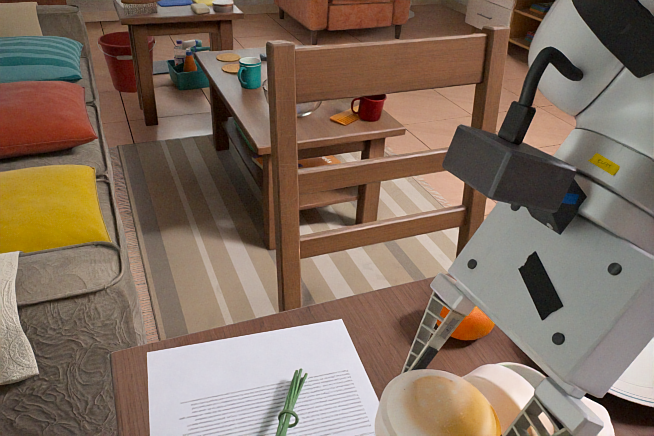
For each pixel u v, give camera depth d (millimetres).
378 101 1817
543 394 282
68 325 892
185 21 2556
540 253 307
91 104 1945
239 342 560
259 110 1914
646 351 566
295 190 904
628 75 267
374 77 883
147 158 2492
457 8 5072
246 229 2062
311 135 1764
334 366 539
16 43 1972
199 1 2742
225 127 2461
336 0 3901
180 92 3180
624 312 260
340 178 936
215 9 2619
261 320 588
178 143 2629
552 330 283
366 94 890
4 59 1880
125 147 2573
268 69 830
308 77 843
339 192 2033
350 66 861
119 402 496
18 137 1491
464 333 555
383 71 885
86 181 1284
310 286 1807
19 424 949
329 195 2012
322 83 855
